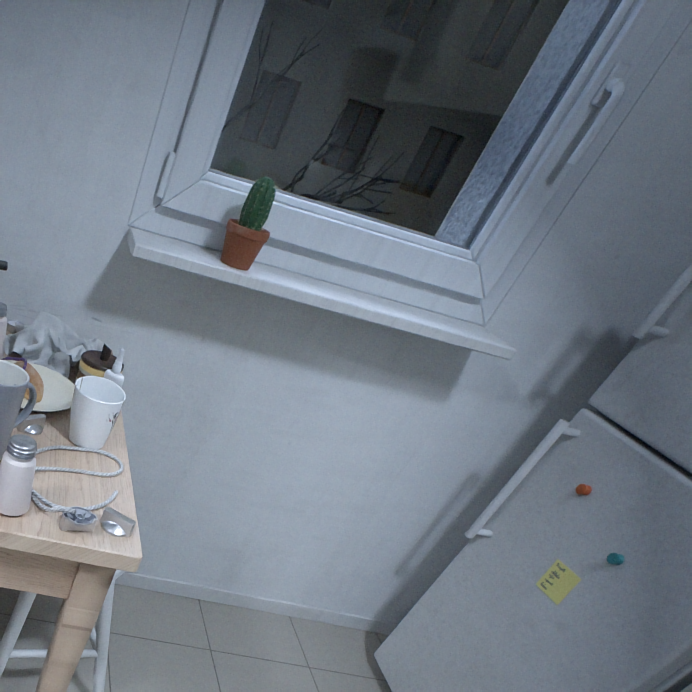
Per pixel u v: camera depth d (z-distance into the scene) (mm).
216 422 1608
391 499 1764
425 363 1506
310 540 1861
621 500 1272
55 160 1236
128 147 1222
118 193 1273
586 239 1328
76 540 844
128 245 1336
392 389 1549
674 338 1230
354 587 1985
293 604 2022
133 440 1643
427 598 1756
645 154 1229
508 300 1410
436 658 1682
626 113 1186
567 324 1445
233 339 1468
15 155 1231
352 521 1815
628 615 1217
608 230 1317
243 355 1493
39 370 1212
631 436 1300
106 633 1416
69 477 964
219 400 1569
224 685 1740
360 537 1853
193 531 1839
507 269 1367
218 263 1245
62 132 1206
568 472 1401
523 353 1489
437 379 1532
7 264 1228
